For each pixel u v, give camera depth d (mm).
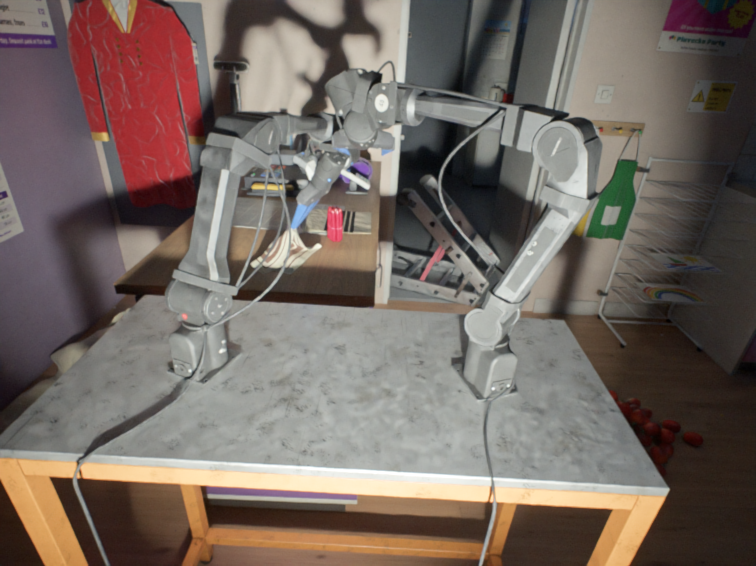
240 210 1577
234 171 686
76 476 570
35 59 1950
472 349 732
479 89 5495
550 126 531
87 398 678
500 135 5194
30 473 609
